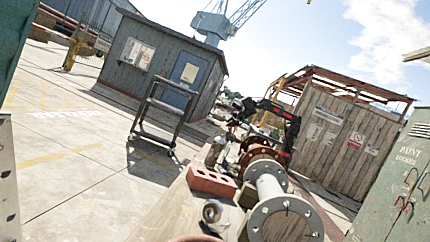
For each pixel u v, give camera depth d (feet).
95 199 5.690
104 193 6.098
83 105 13.371
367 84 20.889
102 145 9.042
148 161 9.452
